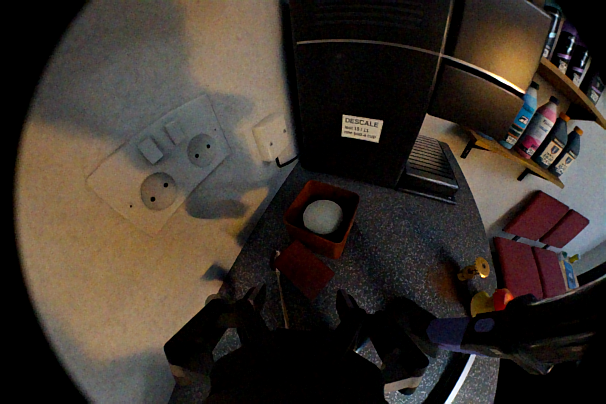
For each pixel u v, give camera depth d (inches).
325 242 8.04
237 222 9.68
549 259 17.65
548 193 14.93
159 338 4.00
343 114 10.01
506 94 4.48
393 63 6.47
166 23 2.12
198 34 3.43
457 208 12.07
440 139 21.58
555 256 17.22
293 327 7.32
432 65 5.68
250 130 8.76
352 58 6.99
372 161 12.23
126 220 3.21
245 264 9.79
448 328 3.96
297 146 16.02
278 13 6.46
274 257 9.97
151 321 3.83
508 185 20.19
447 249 9.70
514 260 21.29
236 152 8.19
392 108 8.52
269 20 6.21
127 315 2.80
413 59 5.88
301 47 7.16
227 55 5.19
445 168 13.32
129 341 2.49
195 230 6.49
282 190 14.21
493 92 4.90
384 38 5.59
